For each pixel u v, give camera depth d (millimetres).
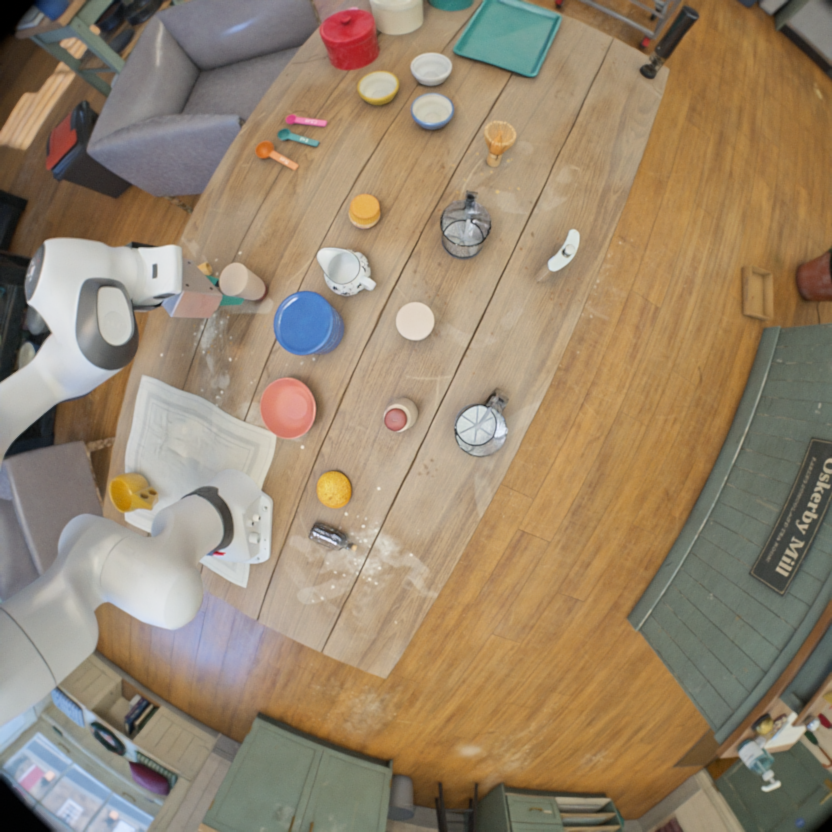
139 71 695
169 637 1635
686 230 1401
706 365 1459
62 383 306
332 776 1416
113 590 322
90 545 329
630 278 1430
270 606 734
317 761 1474
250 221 656
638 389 1474
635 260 1422
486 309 671
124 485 679
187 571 382
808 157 1314
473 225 650
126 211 1411
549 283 664
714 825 1233
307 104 629
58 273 246
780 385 1240
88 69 865
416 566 718
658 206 1394
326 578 724
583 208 648
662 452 1499
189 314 463
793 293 1412
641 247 1416
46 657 186
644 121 622
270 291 670
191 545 456
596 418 1488
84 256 274
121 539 364
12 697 132
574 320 670
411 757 1694
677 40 457
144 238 1427
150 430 698
